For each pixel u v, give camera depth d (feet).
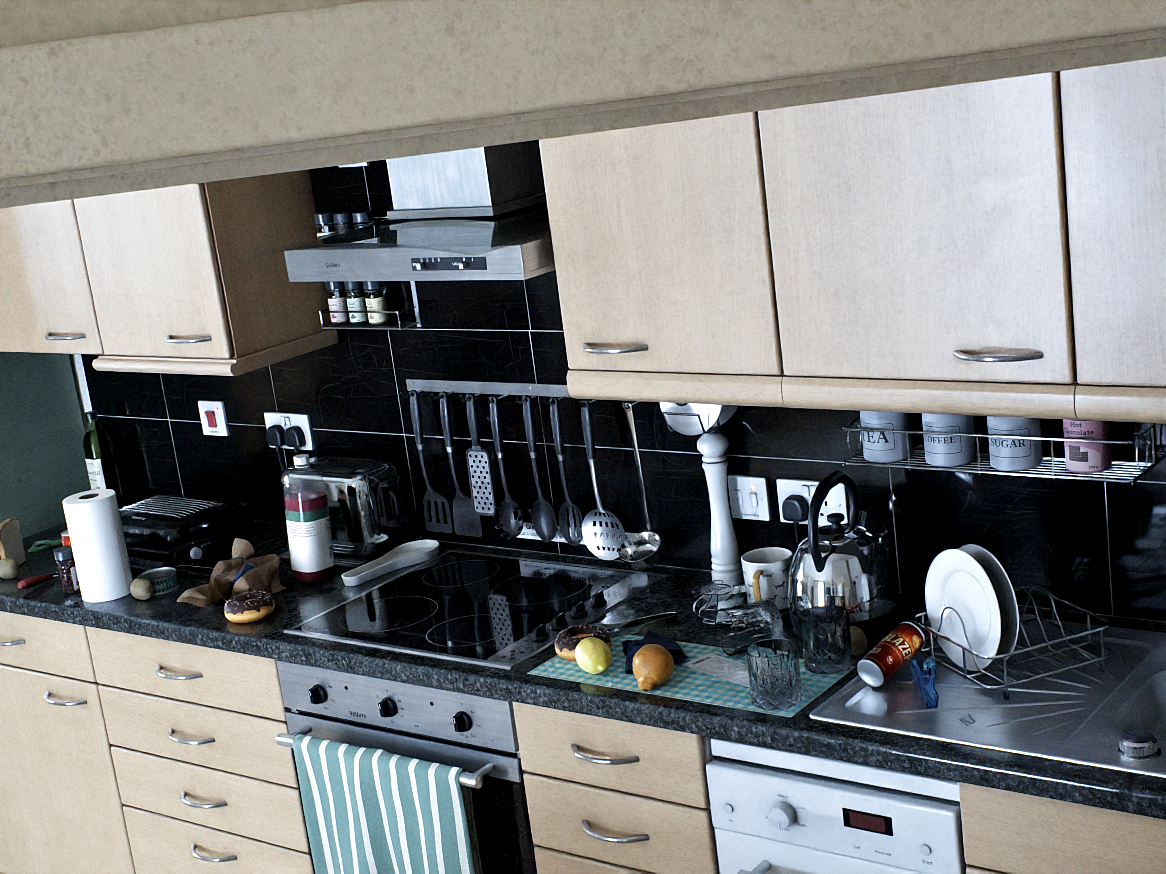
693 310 9.729
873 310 9.059
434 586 11.861
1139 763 8.099
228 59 2.692
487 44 2.696
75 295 12.995
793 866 9.261
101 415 14.926
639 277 9.888
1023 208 8.428
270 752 11.659
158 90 2.700
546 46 2.699
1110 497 9.677
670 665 9.627
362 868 10.969
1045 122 8.250
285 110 2.712
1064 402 8.557
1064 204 8.331
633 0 2.686
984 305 8.683
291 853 11.821
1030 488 9.948
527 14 2.687
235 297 12.181
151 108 2.707
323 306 12.857
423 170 10.985
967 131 8.491
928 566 10.484
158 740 12.384
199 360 12.389
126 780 12.757
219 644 11.564
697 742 9.416
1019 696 9.013
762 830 9.303
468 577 11.956
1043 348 8.560
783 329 9.414
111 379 14.703
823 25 2.703
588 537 11.811
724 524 11.073
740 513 11.166
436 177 10.937
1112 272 8.253
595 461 11.805
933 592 9.563
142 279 12.488
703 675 9.770
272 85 2.703
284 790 11.680
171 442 14.457
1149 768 8.040
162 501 13.581
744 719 9.131
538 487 11.995
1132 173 8.072
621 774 9.809
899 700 9.148
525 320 11.836
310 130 2.721
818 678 9.525
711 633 10.391
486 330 12.074
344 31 2.686
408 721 10.756
